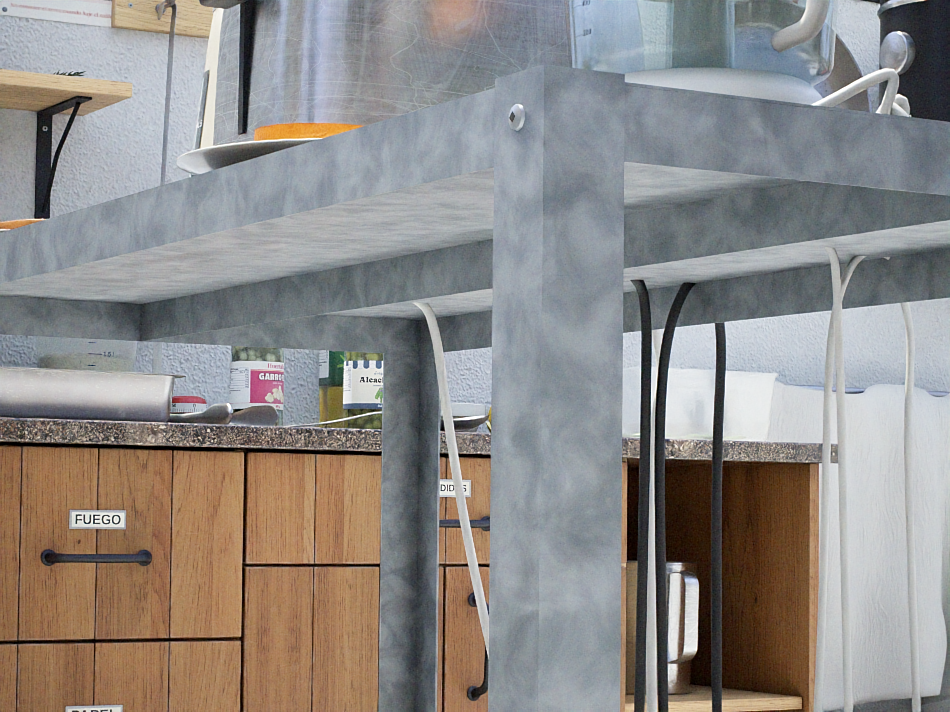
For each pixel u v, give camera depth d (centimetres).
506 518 87.1
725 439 363.2
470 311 187.8
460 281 141.3
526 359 86.4
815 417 416.0
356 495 318.8
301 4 143.1
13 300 179.3
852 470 420.3
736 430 418.8
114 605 300.7
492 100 90.1
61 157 362.0
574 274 86.4
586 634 85.8
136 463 303.2
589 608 86.0
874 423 424.5
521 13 148.2
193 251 146.7
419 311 188.3
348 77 142.3
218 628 307.7
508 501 87.0
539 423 85.4
